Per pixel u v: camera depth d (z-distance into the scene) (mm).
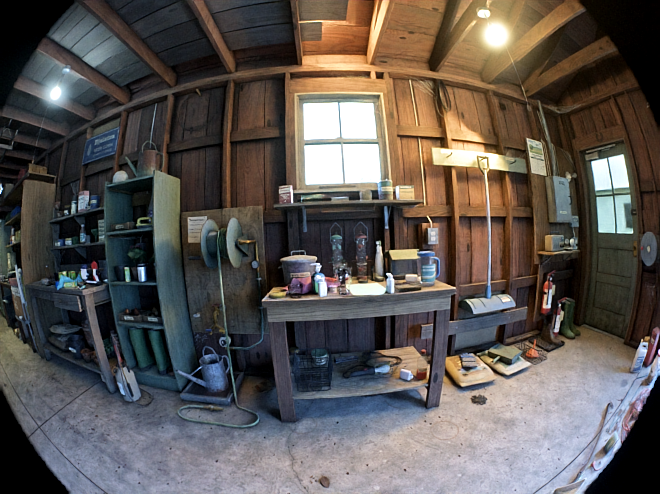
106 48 928
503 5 962
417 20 1407
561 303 1813
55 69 630
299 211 1863
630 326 937
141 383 1521
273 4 1126
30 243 1308
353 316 1287
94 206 1626
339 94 1785
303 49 1743
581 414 690
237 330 1836
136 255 1522
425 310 1297
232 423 1269
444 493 658
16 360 740
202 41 1367
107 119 1738
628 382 489
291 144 1788
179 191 1769
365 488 790
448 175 1891
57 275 1343
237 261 1603
